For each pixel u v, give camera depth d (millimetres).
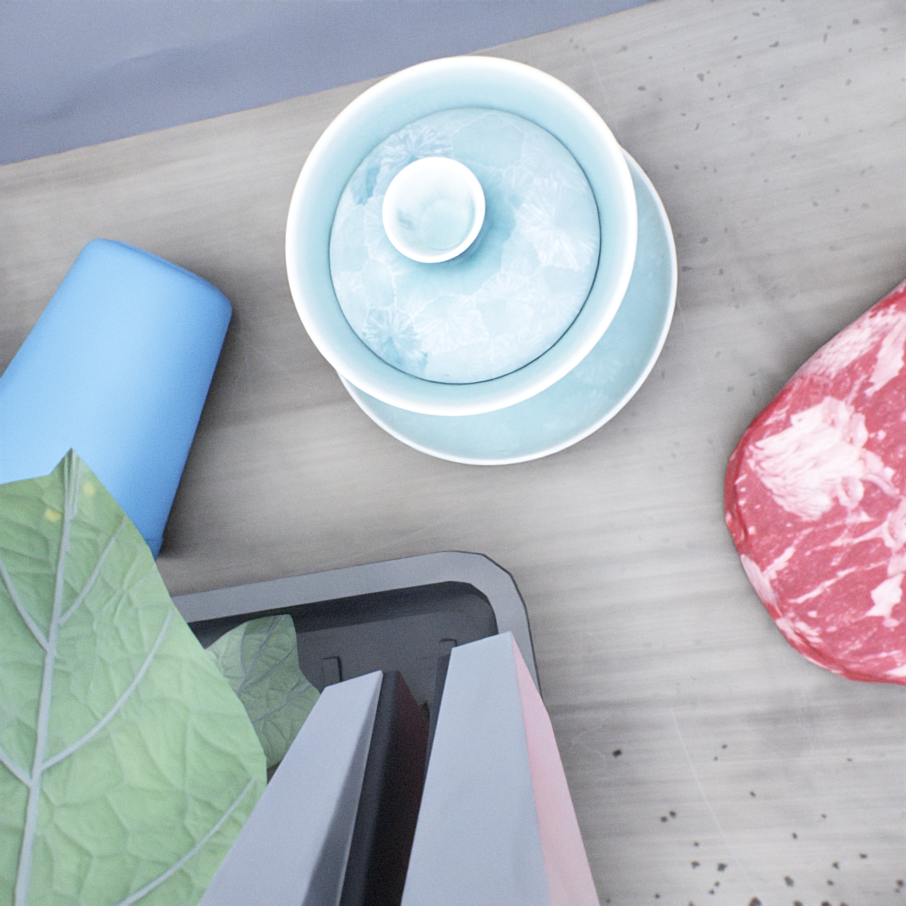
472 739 76
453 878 61
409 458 320
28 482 165
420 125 242
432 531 318
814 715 289
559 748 306
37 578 154
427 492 319
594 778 303
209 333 307
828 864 287
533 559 310
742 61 302
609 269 235
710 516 298
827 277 293
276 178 335
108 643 145
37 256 354
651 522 302
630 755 301
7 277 357
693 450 300
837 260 293
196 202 341
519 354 239
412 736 91
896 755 284
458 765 73
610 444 306
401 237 220
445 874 62
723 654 296
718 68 303
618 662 302
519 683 82
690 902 295
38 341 293
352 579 276
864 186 292
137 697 140
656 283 289
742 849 292
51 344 290
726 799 294
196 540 336
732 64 302
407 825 83
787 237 296
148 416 294
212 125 341
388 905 74
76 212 352
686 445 300
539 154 234
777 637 292
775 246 297
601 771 302
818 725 289
